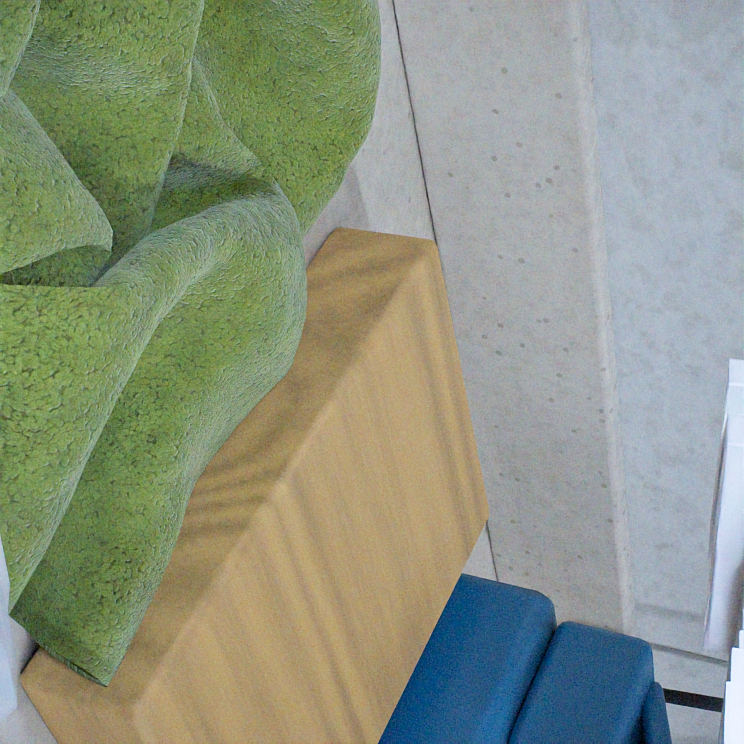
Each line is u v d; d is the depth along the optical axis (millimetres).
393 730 451
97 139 283
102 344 251
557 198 453
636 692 460
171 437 305
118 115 283
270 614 349
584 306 481
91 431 254
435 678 463
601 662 466
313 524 363
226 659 333
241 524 337
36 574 300
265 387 336
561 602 604
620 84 432
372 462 390
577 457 535
